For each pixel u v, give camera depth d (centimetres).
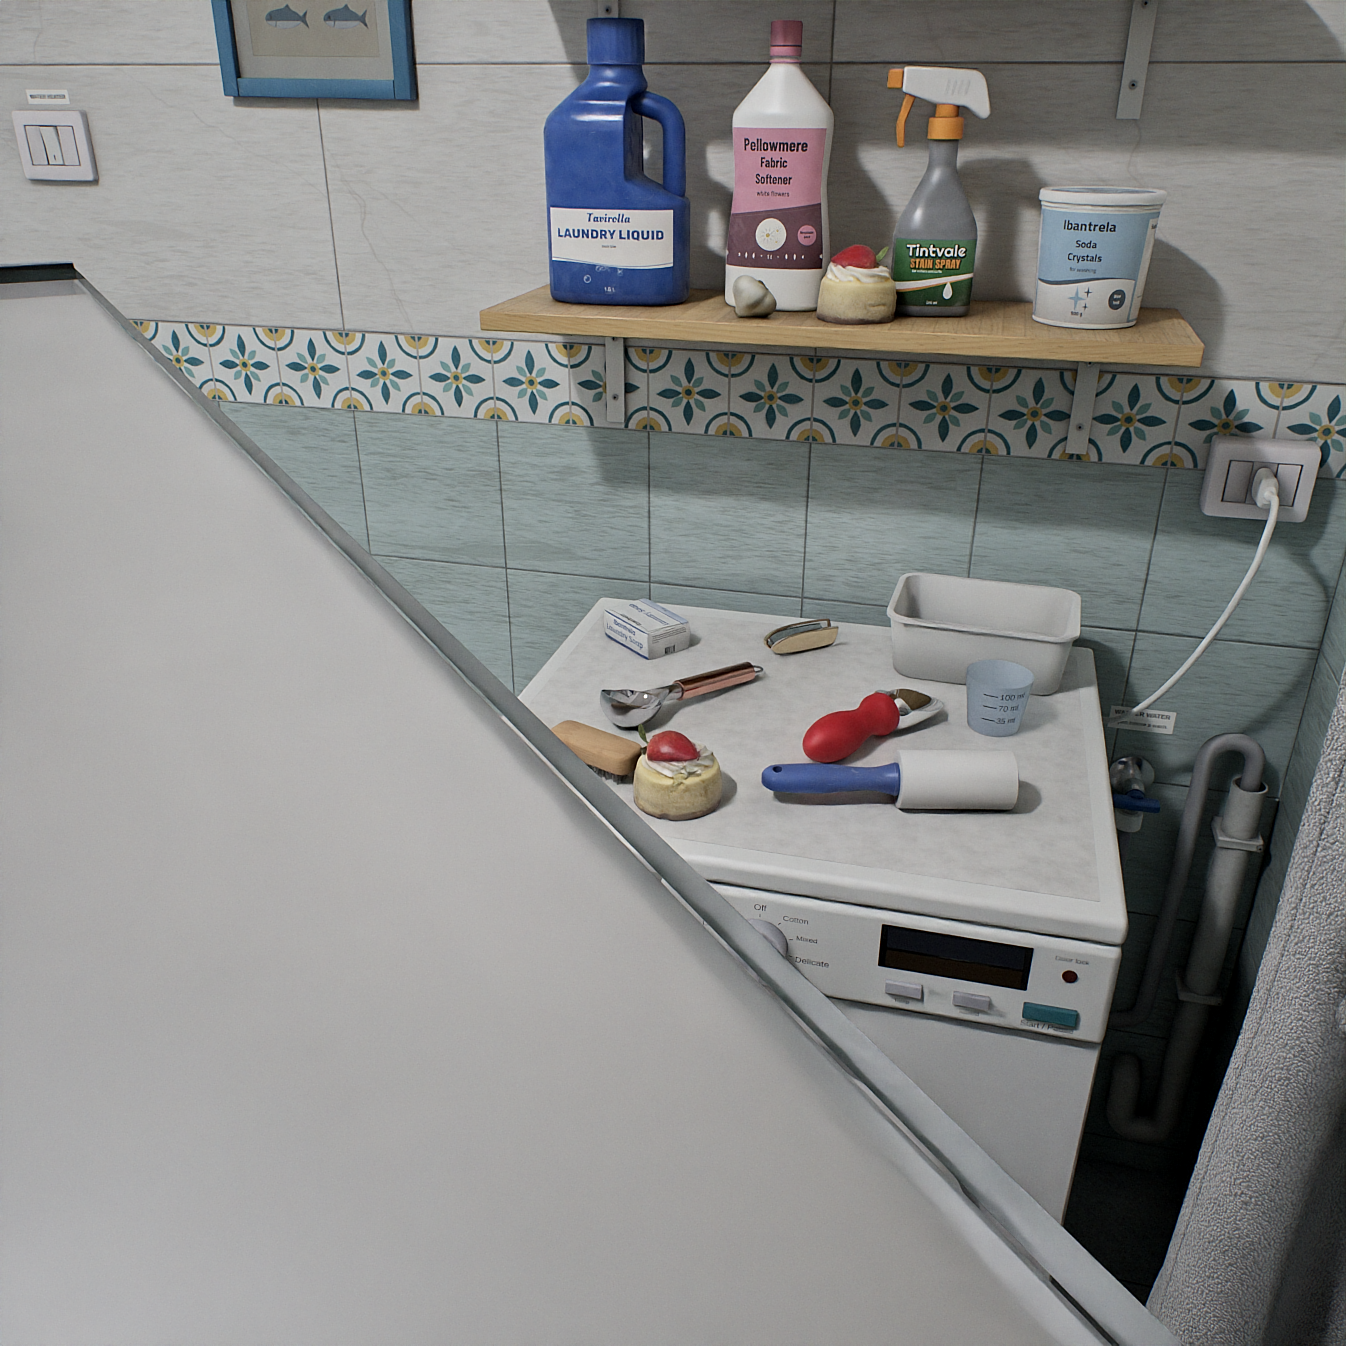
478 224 139.7
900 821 103.5
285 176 143.2
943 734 117.7
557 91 131.1
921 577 136.4
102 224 152.1
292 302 150.0
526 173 135.8
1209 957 151.1
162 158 146.2
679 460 145.9
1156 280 124.0
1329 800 75.9
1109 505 135.1
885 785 103.9
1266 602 135.3
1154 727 145.0
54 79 145.4
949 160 113.4
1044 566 140.0
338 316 149.2
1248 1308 86.8
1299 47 112.5
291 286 149.1
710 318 118.0
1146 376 128.1
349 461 157.7
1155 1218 167.0
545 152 120.8
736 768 111.6
